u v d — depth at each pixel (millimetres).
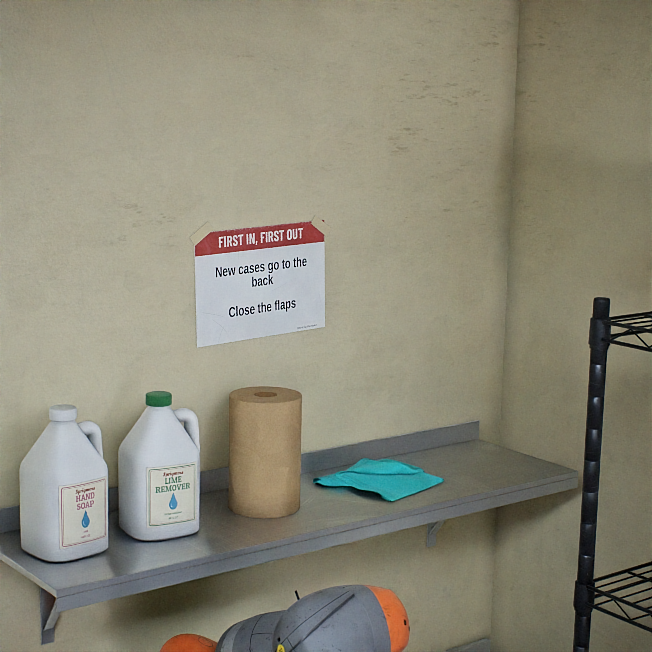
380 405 2693
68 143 2199
